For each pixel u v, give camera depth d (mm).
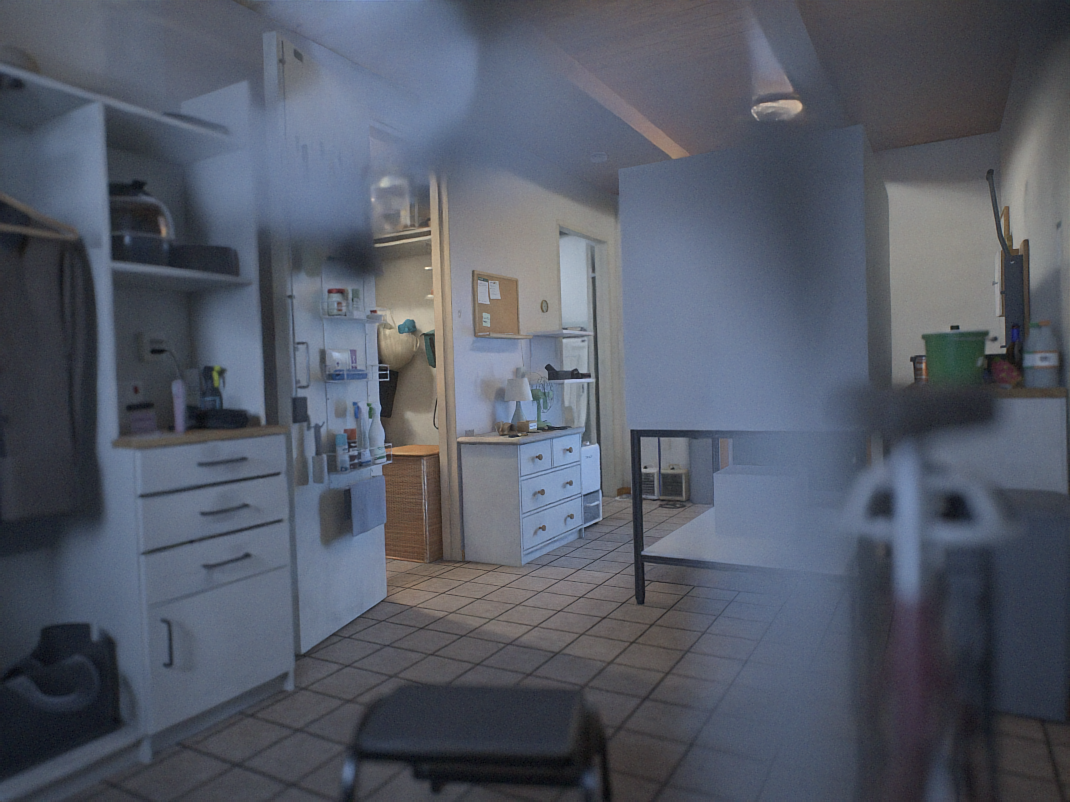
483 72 132
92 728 98
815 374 137
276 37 2561
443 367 3901
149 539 1907
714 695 2195
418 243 4170
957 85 91
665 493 5515
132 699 1928
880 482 891
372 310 3118
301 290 2672
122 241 2013
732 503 3286
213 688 2065
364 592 3074
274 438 2269
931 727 132
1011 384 2440
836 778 120
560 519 4119
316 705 2217
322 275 2810
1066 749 1826
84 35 2230
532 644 2661
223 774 1841
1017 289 3213
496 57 136
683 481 5415
